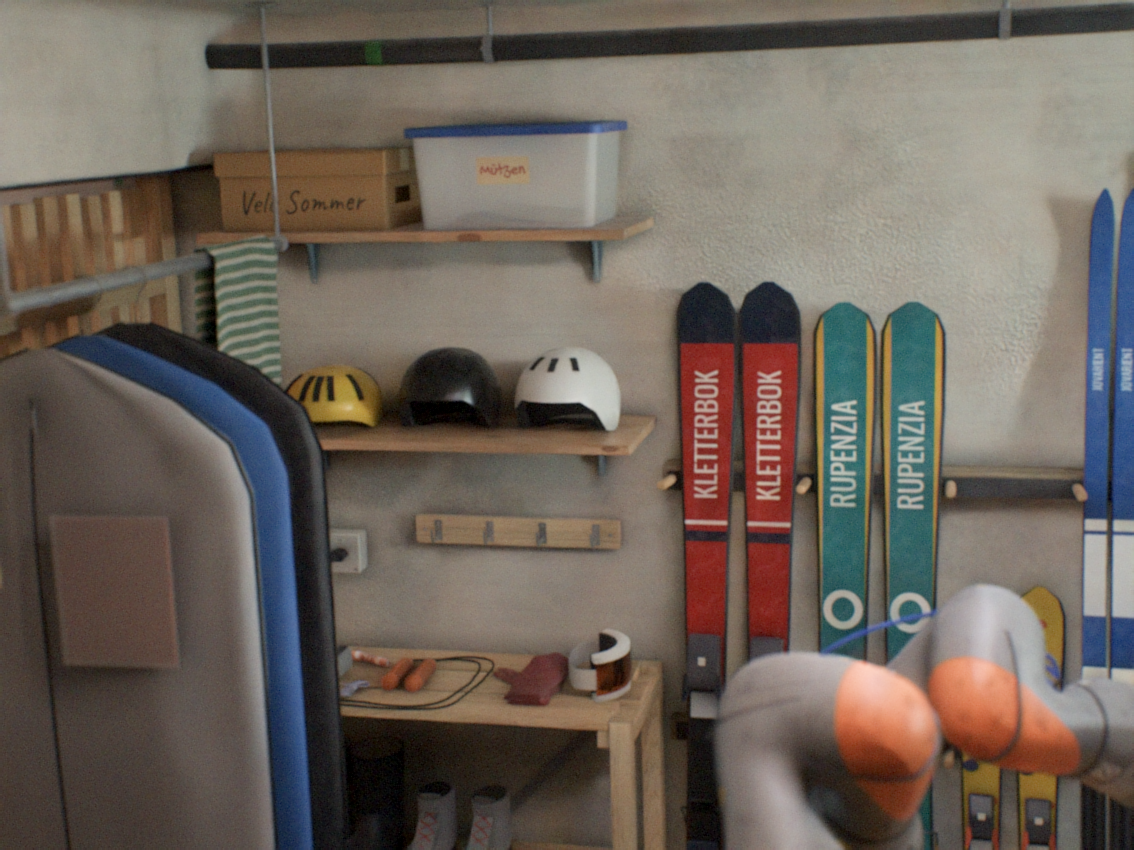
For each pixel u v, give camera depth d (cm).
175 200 349.9
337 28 341.2
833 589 326.3
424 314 348.8
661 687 349.1
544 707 324.8
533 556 353.0
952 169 318.2
